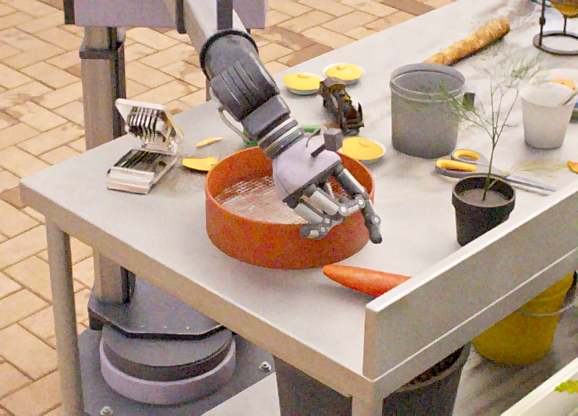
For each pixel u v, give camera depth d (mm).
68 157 4037
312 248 1888
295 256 1889
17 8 5069
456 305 1765
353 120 2252
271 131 1800
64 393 2291
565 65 2521
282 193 1804
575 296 2696
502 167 2168
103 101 2845
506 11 2749
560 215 1888
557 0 2519
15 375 3112
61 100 4372
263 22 2522
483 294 1807
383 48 2571
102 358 3003
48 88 4456
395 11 5070
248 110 1810
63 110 4310
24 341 3227
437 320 1744
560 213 1886
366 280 1823
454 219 2025
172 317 3039
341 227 1893
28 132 4176
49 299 3385
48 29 4887
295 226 1865
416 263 1918
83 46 2814
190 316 3044
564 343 2828
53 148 4089
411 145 2184
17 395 3047
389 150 2212
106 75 2816
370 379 1685
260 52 4717
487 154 2205
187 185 2102
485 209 1896
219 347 2972
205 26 1931
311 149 1804
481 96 2395
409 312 1688
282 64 4639
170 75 4550
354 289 1841
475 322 1817
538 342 2737
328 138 1760
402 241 1969
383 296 1660
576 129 2291
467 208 1905
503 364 2763
